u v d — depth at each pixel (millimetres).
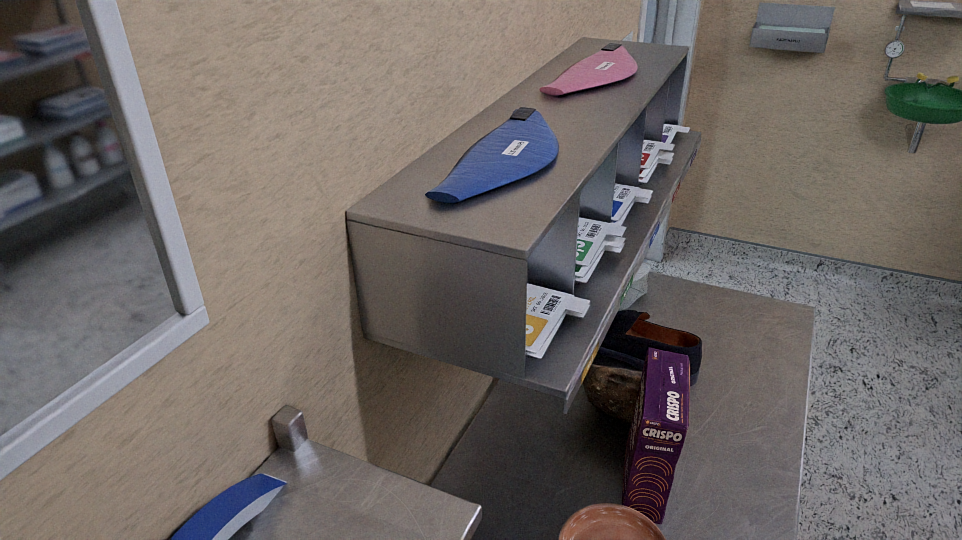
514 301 708
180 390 583
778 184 3060
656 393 961
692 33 2729
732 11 2792
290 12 606
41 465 477
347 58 696
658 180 1196
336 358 803
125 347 512
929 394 2491
